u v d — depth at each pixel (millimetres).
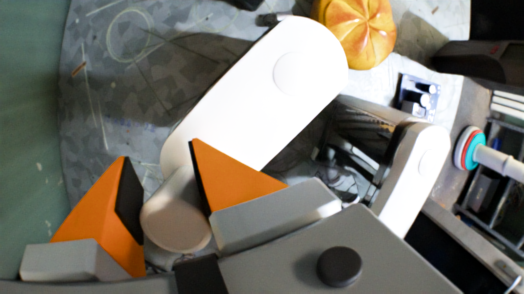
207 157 73
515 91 949
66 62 182
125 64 202
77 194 219
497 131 1439
